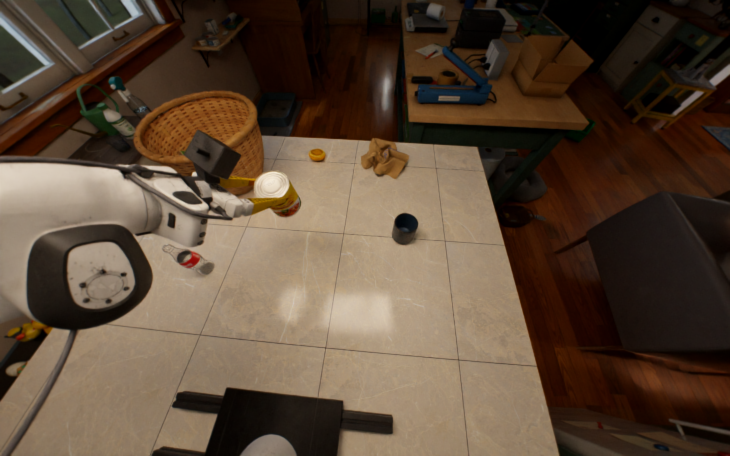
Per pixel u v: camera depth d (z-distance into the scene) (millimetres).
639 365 1223
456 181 924
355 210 846
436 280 700
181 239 279
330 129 2382
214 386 555
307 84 2546
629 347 991
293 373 570
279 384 557
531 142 1132
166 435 503
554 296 1435
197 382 559
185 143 825
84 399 537
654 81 2282
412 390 550
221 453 462
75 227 205
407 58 1311
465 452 488
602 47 2842
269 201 409
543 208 1816
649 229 1003
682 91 2272
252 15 2028
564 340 1297
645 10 2457
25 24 897
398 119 2144
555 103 1055
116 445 493
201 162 310
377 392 548
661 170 2054
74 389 548
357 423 495
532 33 1897
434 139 1160
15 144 851
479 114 1003
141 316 643
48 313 191
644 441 640
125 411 526
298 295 676
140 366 576
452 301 665
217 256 746
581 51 995
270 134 2326
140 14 1359
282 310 653
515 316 641
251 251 755
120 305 229
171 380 561
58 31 975
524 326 627
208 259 740
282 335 617
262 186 464
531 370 570
